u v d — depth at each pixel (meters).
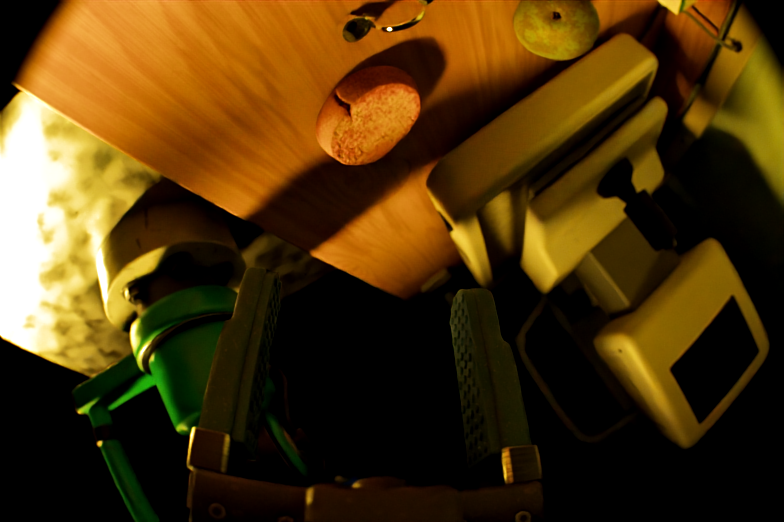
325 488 0.052
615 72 0.286
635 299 0.393
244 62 0.156
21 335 0.226
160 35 0.116
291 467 0.221
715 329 0.322
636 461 1.199
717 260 0.334
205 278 0.285
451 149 0.340
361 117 0.211
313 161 0.248
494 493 0.070
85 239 0.231
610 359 0.435
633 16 0.308
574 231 0.395
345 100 0.199
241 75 0.161
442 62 0.237
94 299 0.282
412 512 0.051
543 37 0.203
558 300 0.961
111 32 0.097
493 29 0.233
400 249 0.457
